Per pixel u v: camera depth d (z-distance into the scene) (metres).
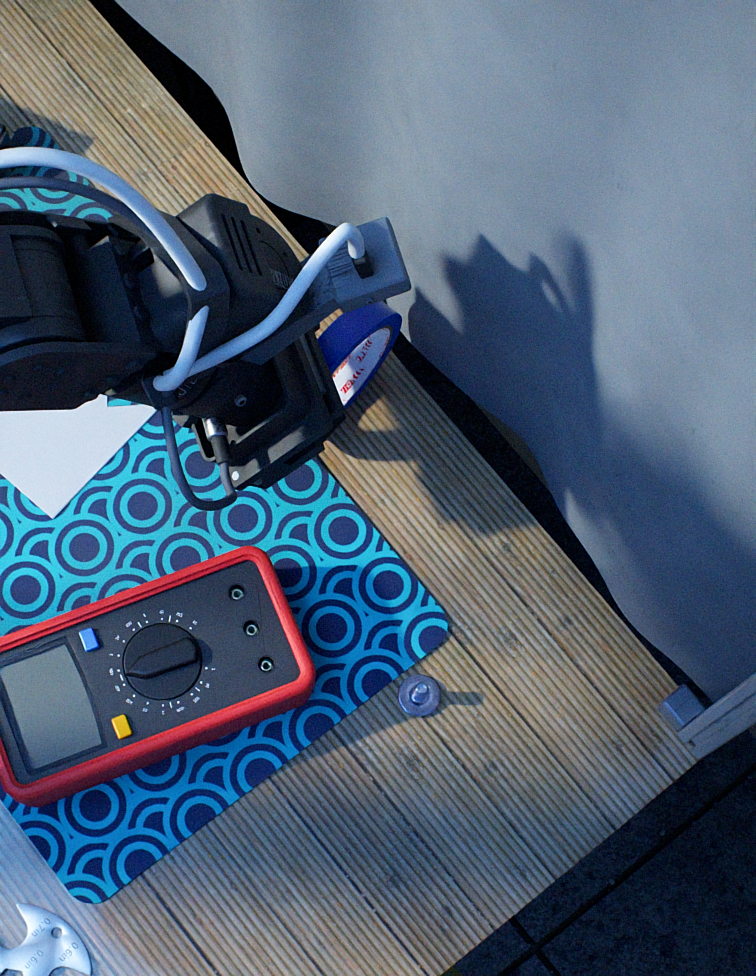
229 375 0.820
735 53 0.556
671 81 0.607
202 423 0.870
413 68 0.785
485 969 1.739
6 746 0.871
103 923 0.888
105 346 0.723
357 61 0.848
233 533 0.961
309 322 0.804
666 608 0.900
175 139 1.043
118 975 0.879
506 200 0.773
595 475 0.893
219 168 1.039
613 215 0.714
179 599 0.903
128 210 0.667
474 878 0.908
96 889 0.891
